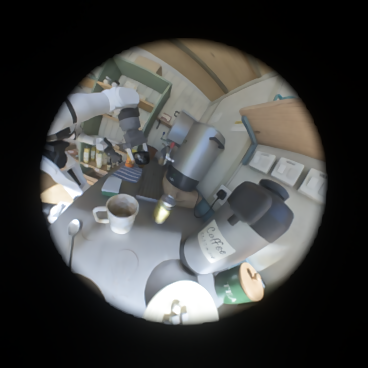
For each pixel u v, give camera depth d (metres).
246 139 0.341
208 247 0.129
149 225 0.232
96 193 0.193
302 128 0.069
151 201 0.332
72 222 0.084
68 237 0.061
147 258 0.140
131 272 0.095
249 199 0.070
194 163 0.341
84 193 0.159
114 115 0.532
